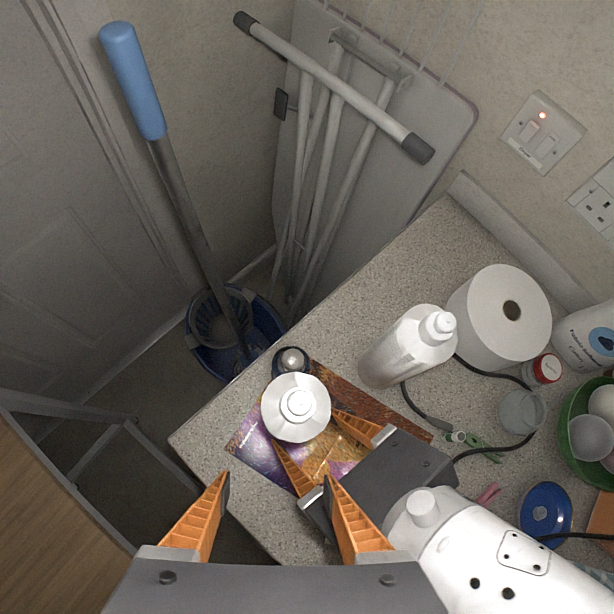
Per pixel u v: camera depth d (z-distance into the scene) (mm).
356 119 658
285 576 118
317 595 108
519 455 511
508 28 391
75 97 505
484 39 422
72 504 473
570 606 143
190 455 466
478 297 503
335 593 109
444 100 504
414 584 114
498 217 598
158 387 1341
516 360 479
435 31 443
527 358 482
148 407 1313
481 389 539
